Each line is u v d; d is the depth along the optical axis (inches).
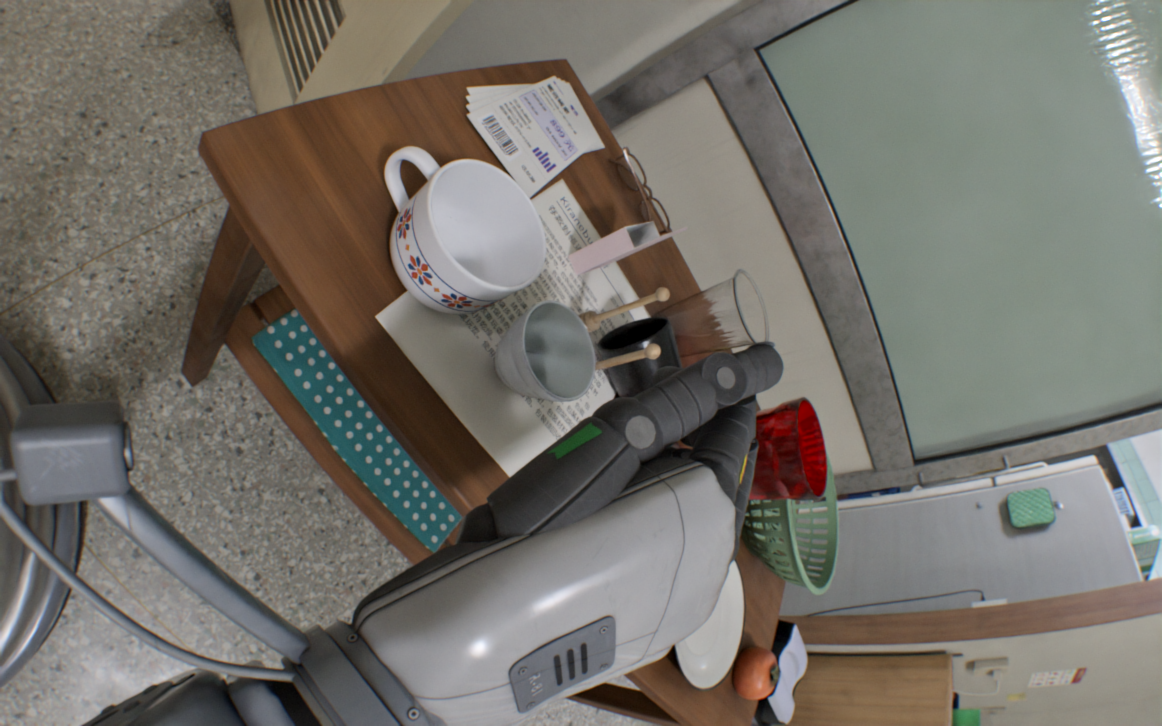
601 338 19.08
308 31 28.12
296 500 32.03
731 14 23.87
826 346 31.72
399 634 4.65
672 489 6.30
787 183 26.61
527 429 15.25
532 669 5.13
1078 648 35.73
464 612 4.83
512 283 13.85
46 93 20.67
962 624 45.16
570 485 6.06
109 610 2.74
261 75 33.06
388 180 12.29
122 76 25.81
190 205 30.08
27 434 2.21
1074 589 40.76
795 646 50.80
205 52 31.99
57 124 21.56
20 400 14.61
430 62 33.90
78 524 18.07
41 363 19.78
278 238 10.40
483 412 14.10
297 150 11.21
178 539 3.38
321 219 11.45
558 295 18.19
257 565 28.22
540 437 15.58
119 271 25.07
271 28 30.30
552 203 19.44
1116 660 33.57
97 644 17.94
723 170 28.38
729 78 24.63
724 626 20.69
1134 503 57.83
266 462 31.06
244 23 32.74
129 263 25.74
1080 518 47.20
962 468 30.79
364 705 3.97
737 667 20.73
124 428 3.01
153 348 26.31
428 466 12.39
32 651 12.74
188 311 28.86
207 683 3.53
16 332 18.63
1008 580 48.81
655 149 29.52
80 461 2.55
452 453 12.89
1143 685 32.92
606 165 23.88
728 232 30.55
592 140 23.28
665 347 17.36
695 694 18.15
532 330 15.03
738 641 20.57
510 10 29.02
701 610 6.88
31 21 18.90
